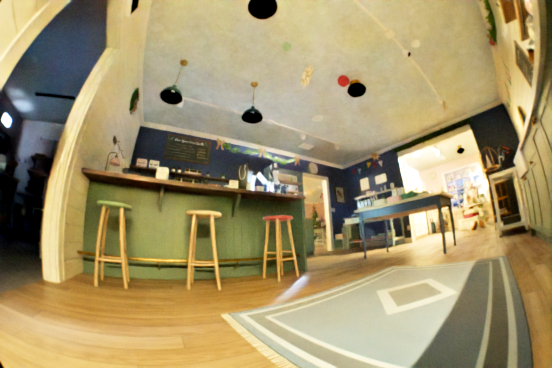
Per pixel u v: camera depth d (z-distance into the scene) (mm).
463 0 1158
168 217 1702
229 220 2081
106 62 1061
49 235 614
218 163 4174
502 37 1172
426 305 705
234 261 1840
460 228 4717
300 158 5643
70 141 836
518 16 469
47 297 349
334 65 2545
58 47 987
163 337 502
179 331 584
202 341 540
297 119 3890
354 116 3838
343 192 6366
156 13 1368
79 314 399
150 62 2020
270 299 1151
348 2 1574
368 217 2915
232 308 953
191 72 2401
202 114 3424
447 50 1994
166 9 1368
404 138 4772
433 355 337
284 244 2404
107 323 448
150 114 3118
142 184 1510
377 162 5592
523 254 807
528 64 902
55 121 2249
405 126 4187
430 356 338
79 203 1062
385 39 2032
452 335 395
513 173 1910
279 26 1896
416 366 317
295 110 3594
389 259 2393
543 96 388
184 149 3760
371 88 3011
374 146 5229
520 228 1837
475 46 1755
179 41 1847
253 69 2544
